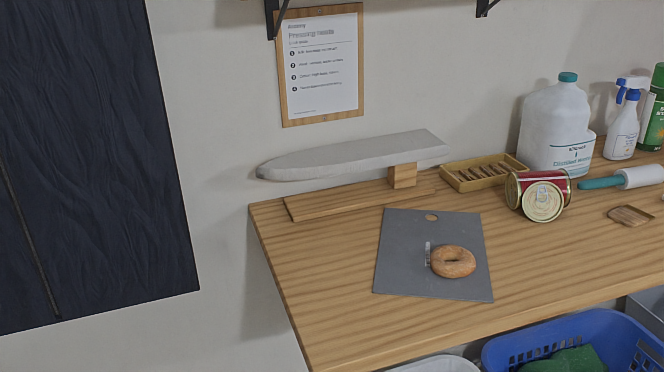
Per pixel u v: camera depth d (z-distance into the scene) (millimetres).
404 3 1160
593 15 1342
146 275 1117
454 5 1202
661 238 1080
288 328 1485
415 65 1239
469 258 991
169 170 1027
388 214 1187
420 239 1097
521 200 1150
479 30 1253
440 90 1293
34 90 885
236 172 1212
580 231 1111
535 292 946
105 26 876
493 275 991
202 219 1238
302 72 1146
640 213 1155
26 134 912
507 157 1378
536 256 1039
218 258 1302
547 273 992
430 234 1112
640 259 1021
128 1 870
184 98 1096
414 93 1272
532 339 1729
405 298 942
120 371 1360
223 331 1413
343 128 1252
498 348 1691
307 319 903
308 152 1193
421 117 1310
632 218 1134
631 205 1196
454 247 1022
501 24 1265
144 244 1083
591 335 1816
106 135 957
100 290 1098
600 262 1017
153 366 1388
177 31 1032
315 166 1129
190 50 1056
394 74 1231
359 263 1036
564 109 1213
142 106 955
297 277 1004
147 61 923
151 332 1337
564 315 1897
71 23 858
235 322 1412
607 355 1826
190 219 1228
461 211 1195
